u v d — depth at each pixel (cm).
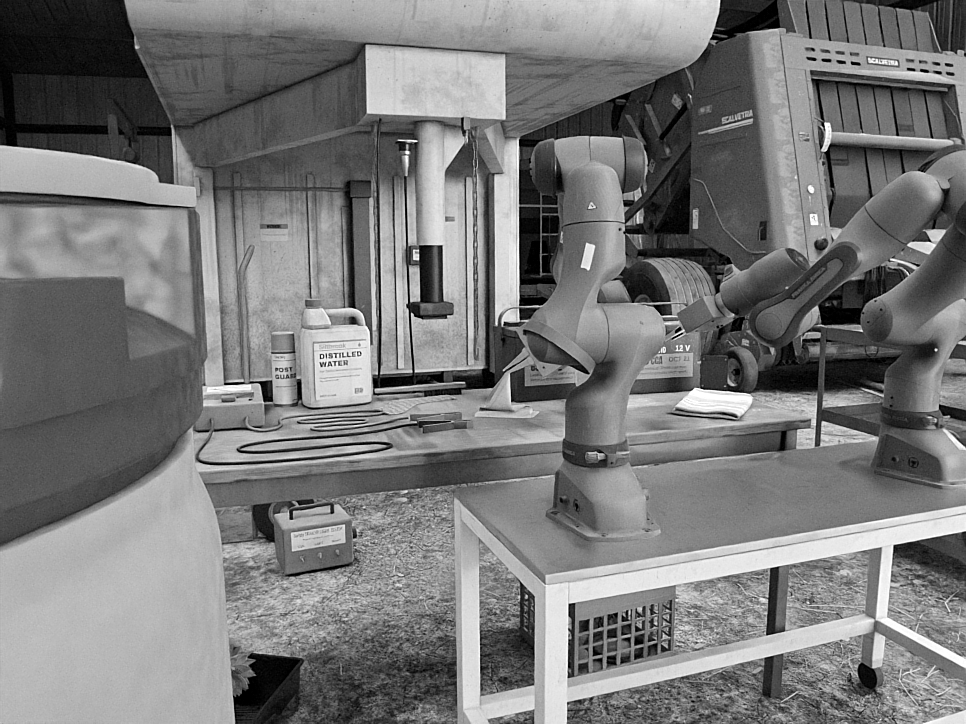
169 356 63.3
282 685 194.7
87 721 52.8
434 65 275.4
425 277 295.8
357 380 207.6
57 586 52.7
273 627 242.4
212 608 72.9
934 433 159.8
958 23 1151.8
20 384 47.3
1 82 1505.7
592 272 132.5
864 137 615.3
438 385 221.1
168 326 68.4
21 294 47.1
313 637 236.0
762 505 145.8
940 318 158.8
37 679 49.5
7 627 48.8
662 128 818.5
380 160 466.2
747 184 623.5
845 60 617.7
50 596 52.1
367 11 249.8
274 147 352.4
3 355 46.1
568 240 135.2
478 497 152.6
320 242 462.0
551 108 392.4
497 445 164.7
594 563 119.5
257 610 254.2
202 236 429.4
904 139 628.3
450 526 332.6
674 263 693.0
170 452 74.0
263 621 246.4
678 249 874.4
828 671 213.0
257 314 456.5
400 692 205.8
